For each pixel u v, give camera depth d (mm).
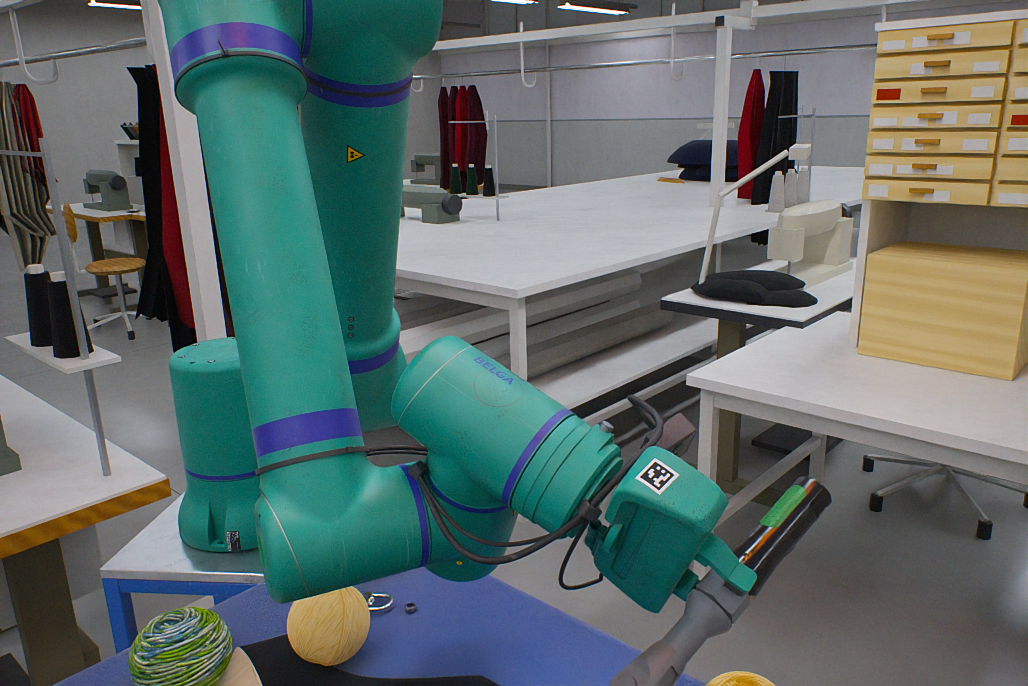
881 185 2254
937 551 2708
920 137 2161
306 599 844
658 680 593
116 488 1573
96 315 6257
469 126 6323
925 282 2208
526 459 647
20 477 1634
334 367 738
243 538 1169
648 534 620
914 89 2145
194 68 756
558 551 2762
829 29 10721
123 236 6361
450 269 3028
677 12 12246
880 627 2326
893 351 2308
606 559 701
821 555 2700
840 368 2258
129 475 1629
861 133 10746
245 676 857
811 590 2508
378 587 1013
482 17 14742
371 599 965
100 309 6451
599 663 864
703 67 12047
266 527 680
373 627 935
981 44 2023
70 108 11013
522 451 649
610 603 2467
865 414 1924
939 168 2146
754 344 2503
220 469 1156
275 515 686
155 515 3089
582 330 3622
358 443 738
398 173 1008
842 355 2373
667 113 12628
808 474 3286
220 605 985
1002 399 1998
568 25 13639
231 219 744
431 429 683
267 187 747
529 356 3317
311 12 818
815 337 2560
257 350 721
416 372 687
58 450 1761
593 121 13609
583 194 5512
